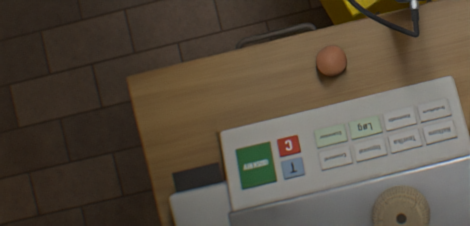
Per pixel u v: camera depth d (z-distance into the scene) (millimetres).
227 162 1502
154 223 2441
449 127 1487
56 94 2463
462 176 1450
